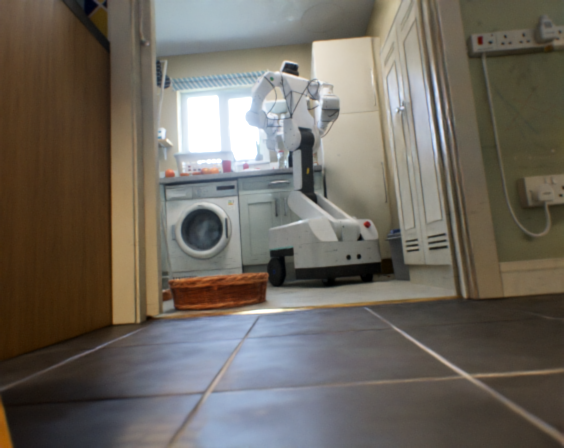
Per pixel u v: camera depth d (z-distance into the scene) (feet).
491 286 3.399
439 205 4.317
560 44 3.624
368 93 9.769
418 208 5.087
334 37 11.843
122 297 3.516
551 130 3.625
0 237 2.254
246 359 1.835
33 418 1.253
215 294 4.099
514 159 3.601
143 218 3.802
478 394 1.175
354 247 6.741
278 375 1.534
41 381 1.712
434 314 2.756
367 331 2.307
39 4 2.795
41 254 2.606
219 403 1.265
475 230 3.472
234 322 3.089
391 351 1.784
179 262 9.368
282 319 3.060
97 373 1.779
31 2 2.705
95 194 3.386
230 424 1.089
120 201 3.644
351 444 0.919
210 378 1.559
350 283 6.839
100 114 3.591
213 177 9.439
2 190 2.298
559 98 3.665
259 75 11.832
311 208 7.275
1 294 2.228
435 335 2.054
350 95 9.781
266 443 0.957
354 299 4.139
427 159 4.611
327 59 9.943
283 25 11.058
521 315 2.456
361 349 1.866
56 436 1.095
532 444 0.858
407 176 5.446
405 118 5.333
